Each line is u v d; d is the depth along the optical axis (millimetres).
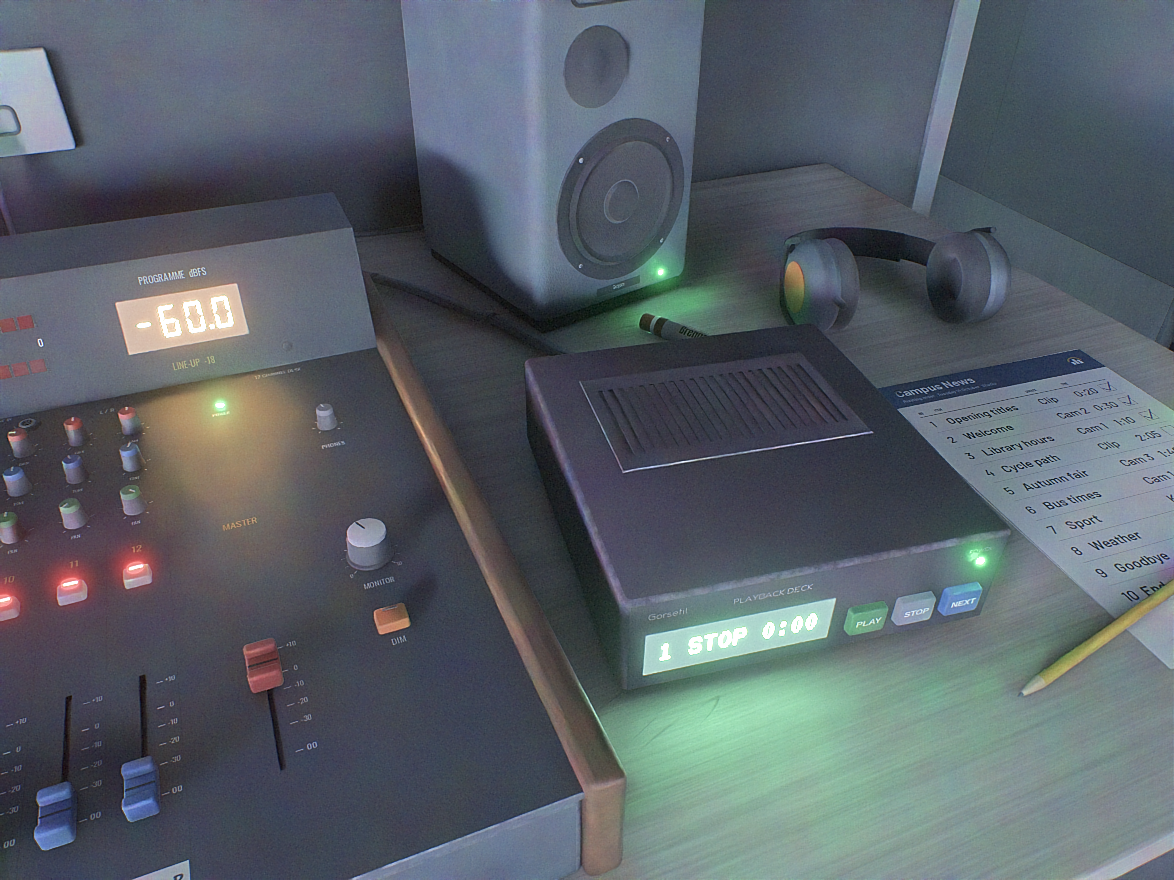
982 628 526
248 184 918
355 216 979
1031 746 462
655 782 443
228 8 827
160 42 821
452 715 395
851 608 486
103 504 507
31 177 840
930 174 1255
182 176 890
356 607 446
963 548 483
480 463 648
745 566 463
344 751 380
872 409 579
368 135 938
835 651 511
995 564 499
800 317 782
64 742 384
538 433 609
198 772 371
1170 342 2037
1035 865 411
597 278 794
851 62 1116
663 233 815
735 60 1054
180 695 402
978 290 766
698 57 749
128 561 470
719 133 1098
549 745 383
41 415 577
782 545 476
